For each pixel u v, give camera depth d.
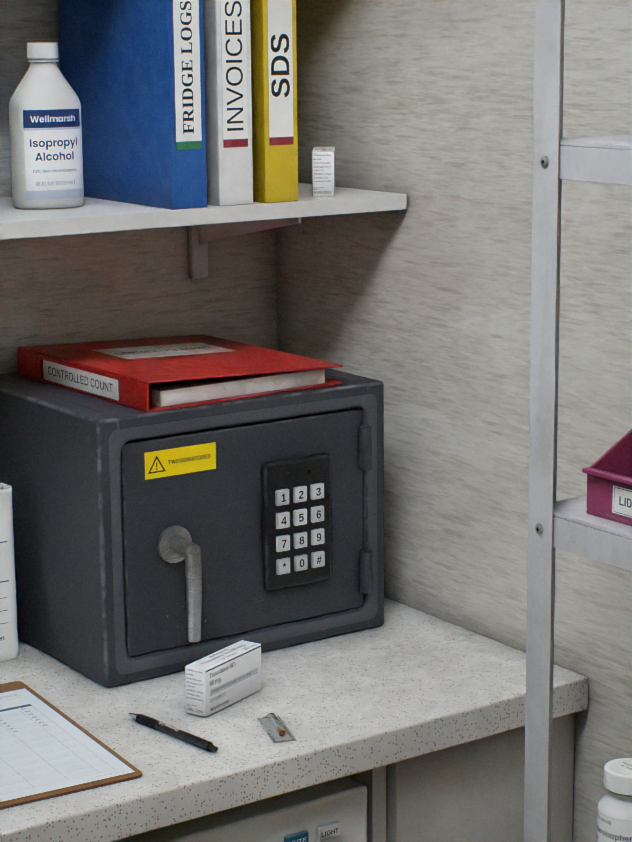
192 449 2.083
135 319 2.407
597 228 2.000
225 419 2.099
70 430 2.061
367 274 2.350
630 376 1.986
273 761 1.865
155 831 1.860
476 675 2.104
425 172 2.229
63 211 2.079
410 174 2.253
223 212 2.116
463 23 2.139
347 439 2.203
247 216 2.135
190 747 1.901
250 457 2.129
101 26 2.171
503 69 2.092
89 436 2.026
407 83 2.237
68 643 2.131
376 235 2.324
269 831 1.903
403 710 1.998
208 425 2.087
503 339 2.149
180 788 1.805
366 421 2.214
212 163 2.120
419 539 2.328
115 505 2.036
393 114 2.266
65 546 2.107
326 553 2.201
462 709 2.000
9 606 2.157
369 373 2.372
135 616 2.077
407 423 2.319
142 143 2.124
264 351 2.287
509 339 2.140
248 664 2.035
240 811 1.905
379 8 2.263
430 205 2.229
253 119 2.153
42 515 2.146
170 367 2.140
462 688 2.063
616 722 2.071
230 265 2.475
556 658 2.141
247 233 2.331
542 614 1.677
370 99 2.300
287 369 2.149
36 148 2.080
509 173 2.106
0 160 2.267
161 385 2.092
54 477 2.108
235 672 2.016
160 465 2.063
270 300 2.520
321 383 2.191
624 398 1.998
